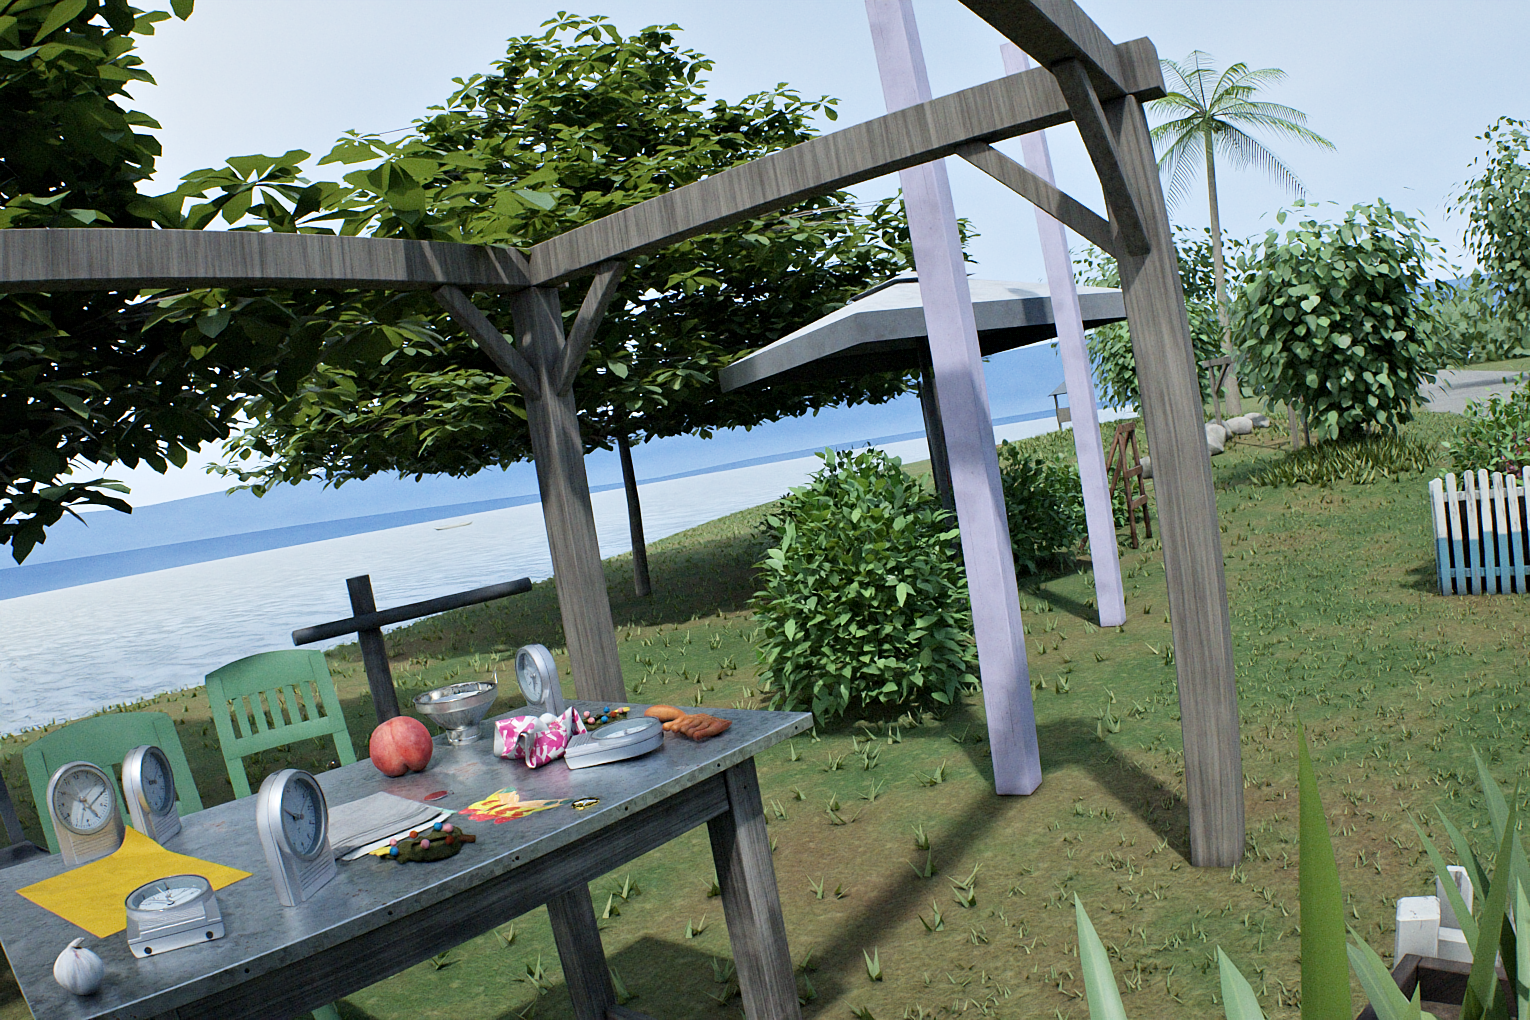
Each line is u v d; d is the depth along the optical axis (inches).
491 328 115.77
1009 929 80.60
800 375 271.97
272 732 98.25
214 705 94.78
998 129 86.53
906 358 285.97
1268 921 71.04
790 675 155.43
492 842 41.10
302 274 93.85
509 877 41.93
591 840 45.66
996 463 112.42
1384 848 76.90
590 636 122.15
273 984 32.83
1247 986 22.60
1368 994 24.43
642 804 45.50
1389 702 112.89
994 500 110.66
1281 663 141.58
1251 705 125.72
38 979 27.95
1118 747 121.41
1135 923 76.62
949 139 89.22
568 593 123.10
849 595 152.70
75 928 33.10
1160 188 82.14
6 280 67.61
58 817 41.13
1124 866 87.84
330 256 96.81
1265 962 65.28
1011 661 110.63
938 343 110.68
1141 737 123.27
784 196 99.74
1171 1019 61.53
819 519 157.71
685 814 50.43
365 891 36.54
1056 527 272.89
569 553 122.08
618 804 44.43
